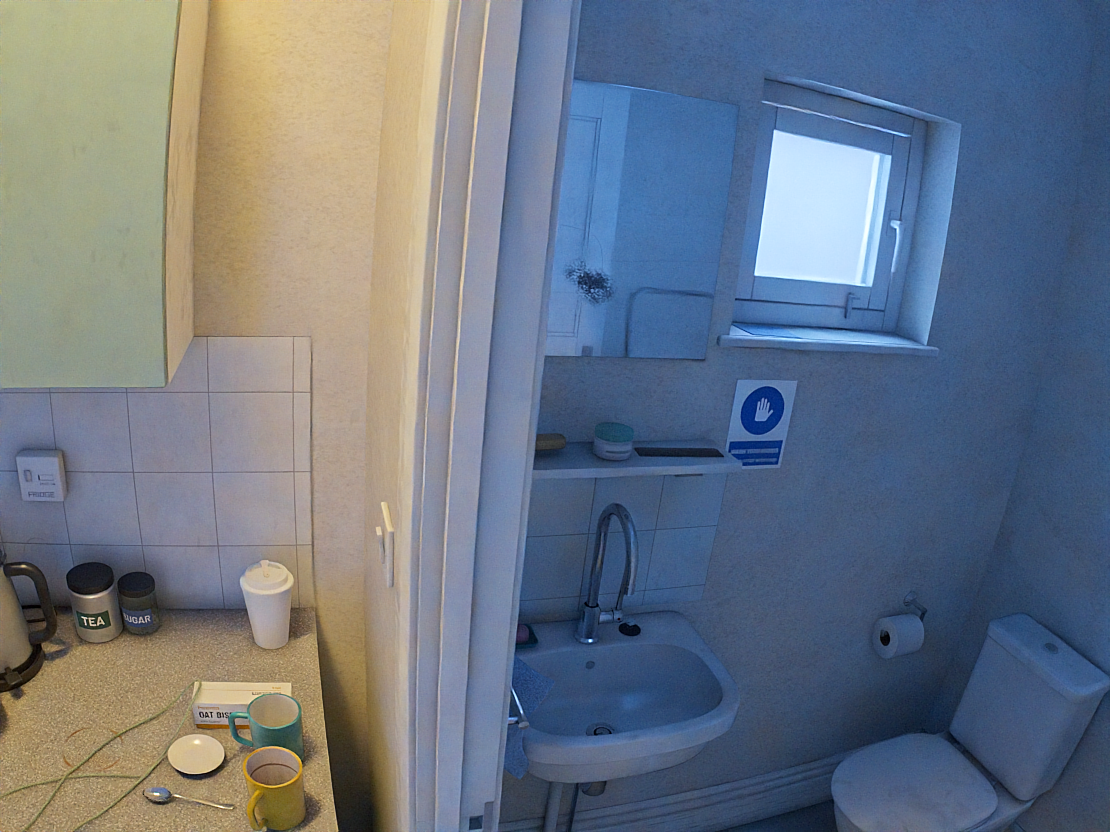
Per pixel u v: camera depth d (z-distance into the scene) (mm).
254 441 1347
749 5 1343
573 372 1492
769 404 1646
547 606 1647
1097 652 1663
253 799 896
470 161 669
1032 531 1928
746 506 1723
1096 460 1718
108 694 1129
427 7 800
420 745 867
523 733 1315
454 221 683
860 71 1453
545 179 694
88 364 946
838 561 1874
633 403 1552
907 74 1486
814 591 1883
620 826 1964
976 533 2024
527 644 1552
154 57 844
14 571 1083
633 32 1305
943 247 1662
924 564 1990
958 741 1911
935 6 1450
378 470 1184
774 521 1763
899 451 1815
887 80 1477
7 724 995
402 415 781
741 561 1773
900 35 1451
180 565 1378
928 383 1774
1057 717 1573
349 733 1624
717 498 1682
